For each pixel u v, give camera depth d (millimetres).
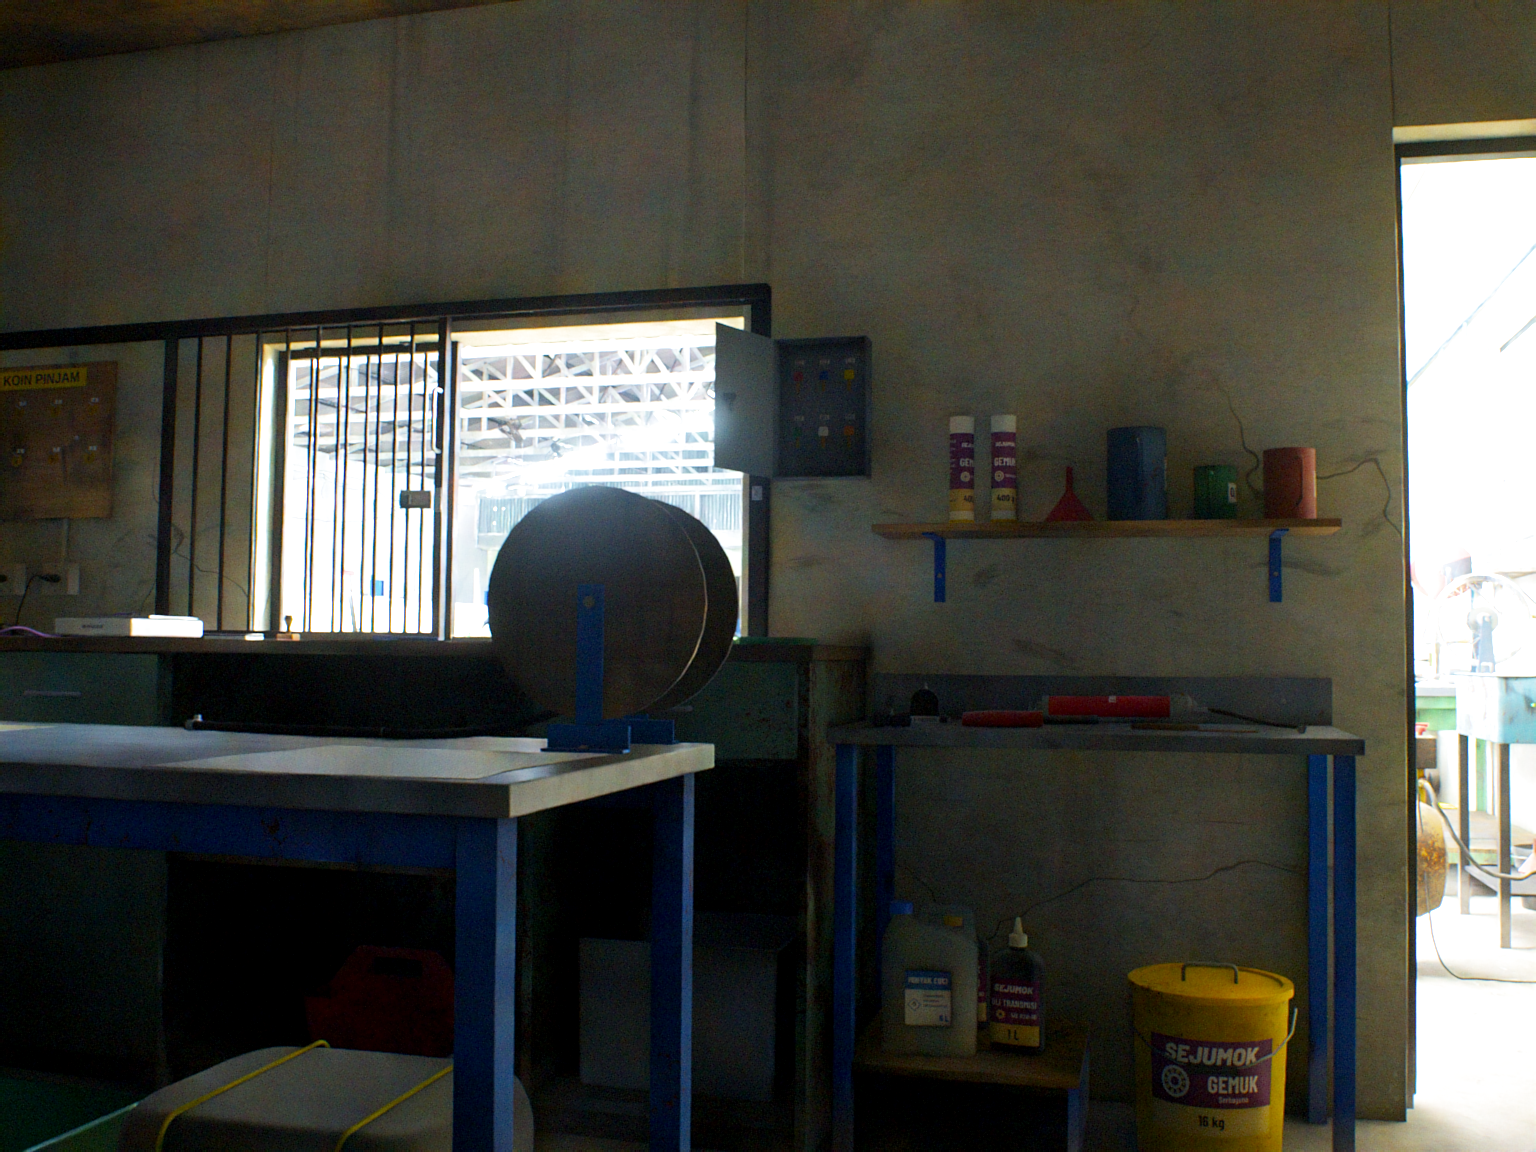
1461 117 3027
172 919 3105
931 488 3276
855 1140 2843
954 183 3305
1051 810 3165
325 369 20701
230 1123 1458
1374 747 3000
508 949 1275
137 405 3845
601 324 3509
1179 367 3151
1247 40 3153
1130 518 3003
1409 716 3078
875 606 3293
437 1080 1617
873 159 3358
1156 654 3127
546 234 3562
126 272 3882
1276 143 3124
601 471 29376
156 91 3894
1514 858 5507
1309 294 3088
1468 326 7622
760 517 3336
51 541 3893
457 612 9075
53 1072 3180
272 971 3462
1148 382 3166
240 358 3769
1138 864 3110
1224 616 3095
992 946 3180
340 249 3711
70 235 3939
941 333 3292
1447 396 8201
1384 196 3059
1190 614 3114
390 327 3659
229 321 3733
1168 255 3171
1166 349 3160
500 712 3504
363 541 3724
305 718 3615
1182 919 3079
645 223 3496
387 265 3672
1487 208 7132
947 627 3248
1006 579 3221
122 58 3931
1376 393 3041
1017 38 3287
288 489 3862
